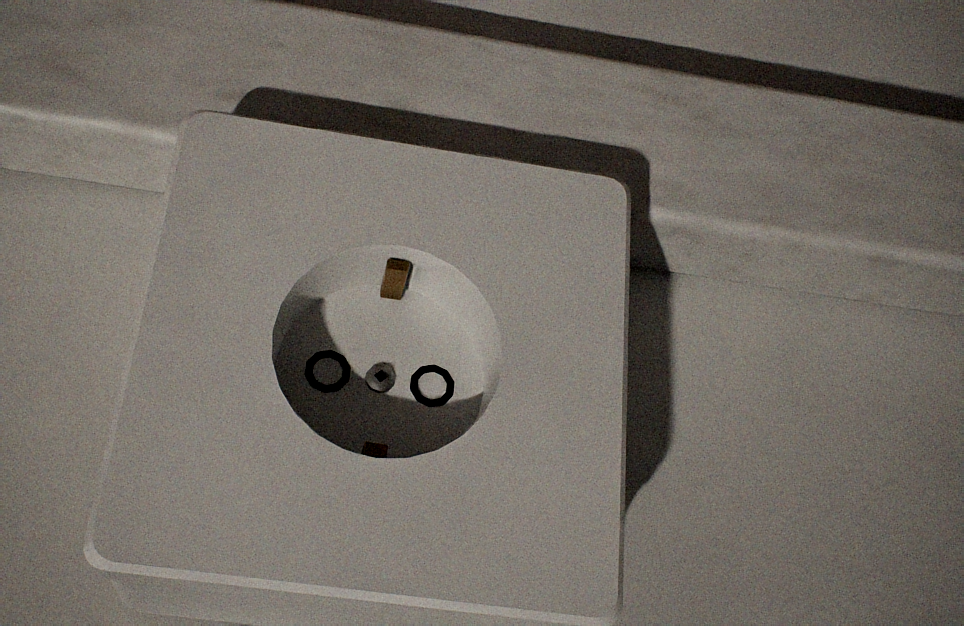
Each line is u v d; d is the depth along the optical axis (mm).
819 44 294
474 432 186
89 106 220
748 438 243
